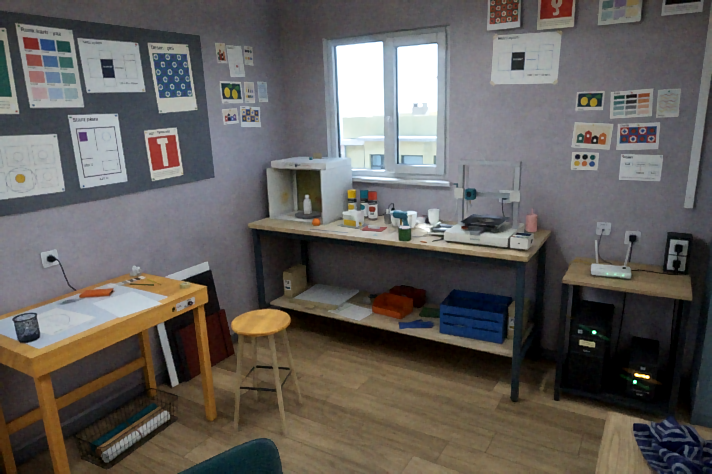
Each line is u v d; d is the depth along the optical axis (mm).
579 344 2851
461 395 3057
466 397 3035
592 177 3045
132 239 3019
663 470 1350
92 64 2689
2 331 2231
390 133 3684
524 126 3175
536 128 3141
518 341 2869
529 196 3261
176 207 3270
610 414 1605
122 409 3030
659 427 1515
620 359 3211
